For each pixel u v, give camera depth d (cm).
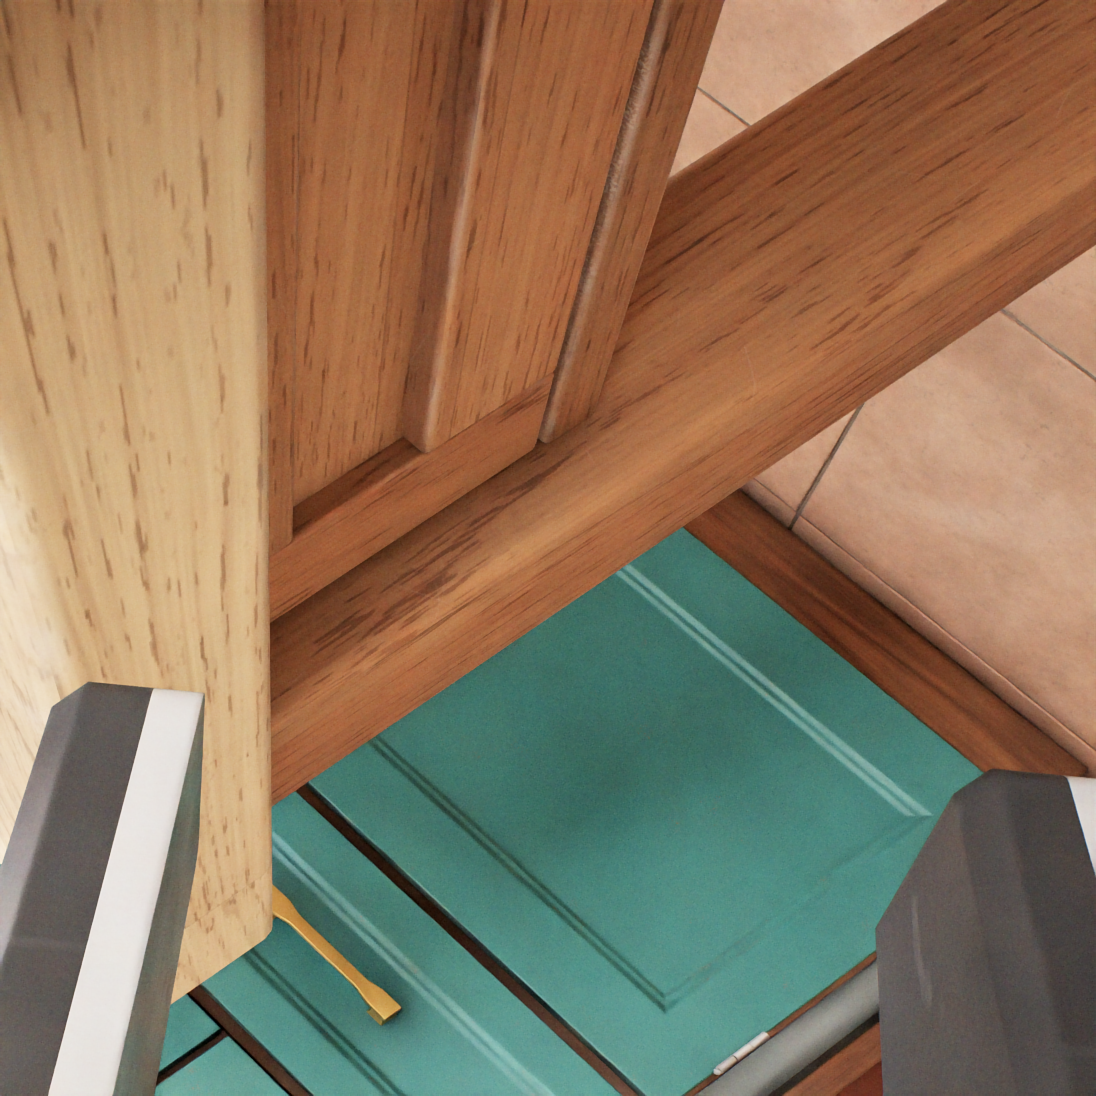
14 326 21.3
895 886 161.6
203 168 21.0
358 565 49.7
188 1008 159.7
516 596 52.2
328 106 32.1
